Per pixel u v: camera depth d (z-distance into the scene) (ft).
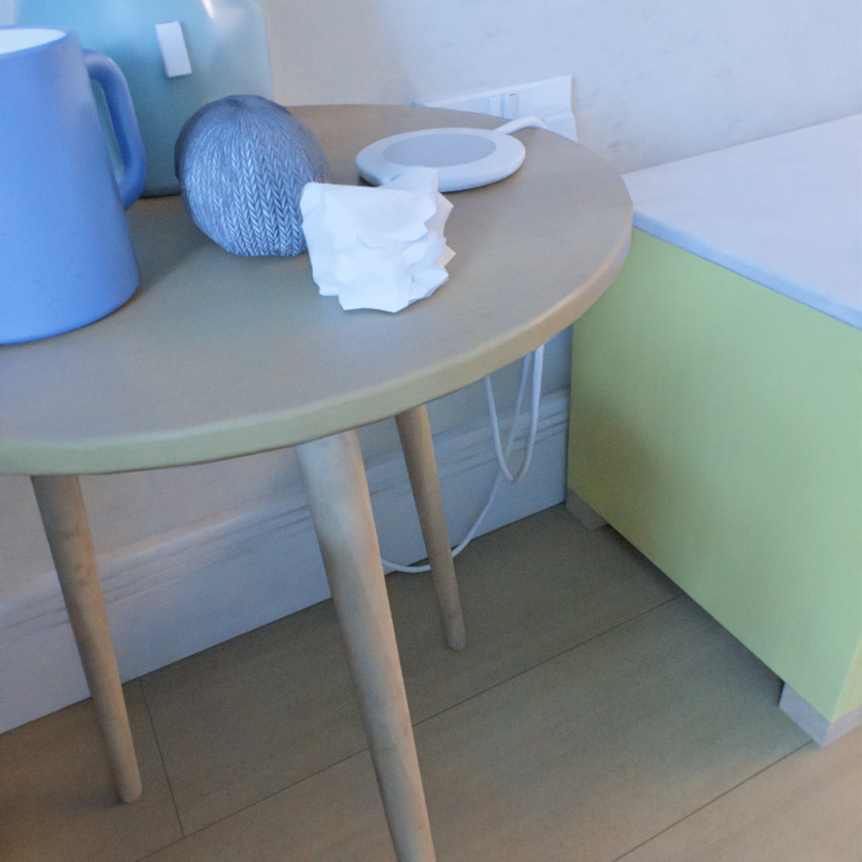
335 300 1.031
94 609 1.901
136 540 2.534
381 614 1.287
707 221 2.221
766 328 2.031
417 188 0.982
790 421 2.058
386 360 0.898
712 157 2.659
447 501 3.001
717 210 2.281
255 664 2.732
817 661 2.247
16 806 2.367
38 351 0.972
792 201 2.297
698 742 2.385
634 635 2.723
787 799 2.227
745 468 2.260
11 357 0.964
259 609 2.830
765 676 2.556
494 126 1.638
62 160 0.913
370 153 1.436
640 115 2.638
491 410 2.613
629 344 2.555
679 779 2.296
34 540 2.374
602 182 1.323
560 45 2.386
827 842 2.125
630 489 2.810
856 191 2.326
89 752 2.498
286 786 2.360
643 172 2.585
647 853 2.134
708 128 2.795
